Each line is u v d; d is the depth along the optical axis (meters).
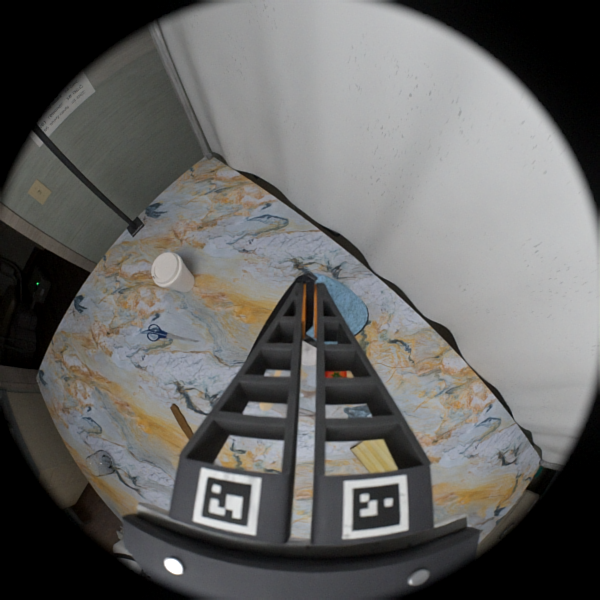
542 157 0.114
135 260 0.672
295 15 0.146
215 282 0.638
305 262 0.641
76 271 1.659
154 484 0.496
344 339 0.099
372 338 0.586
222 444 0.078
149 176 0.951
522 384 0.388
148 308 0.630
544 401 0.332
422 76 0.158
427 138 0.229
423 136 0.233
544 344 0.262
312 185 0.529
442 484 0.466
